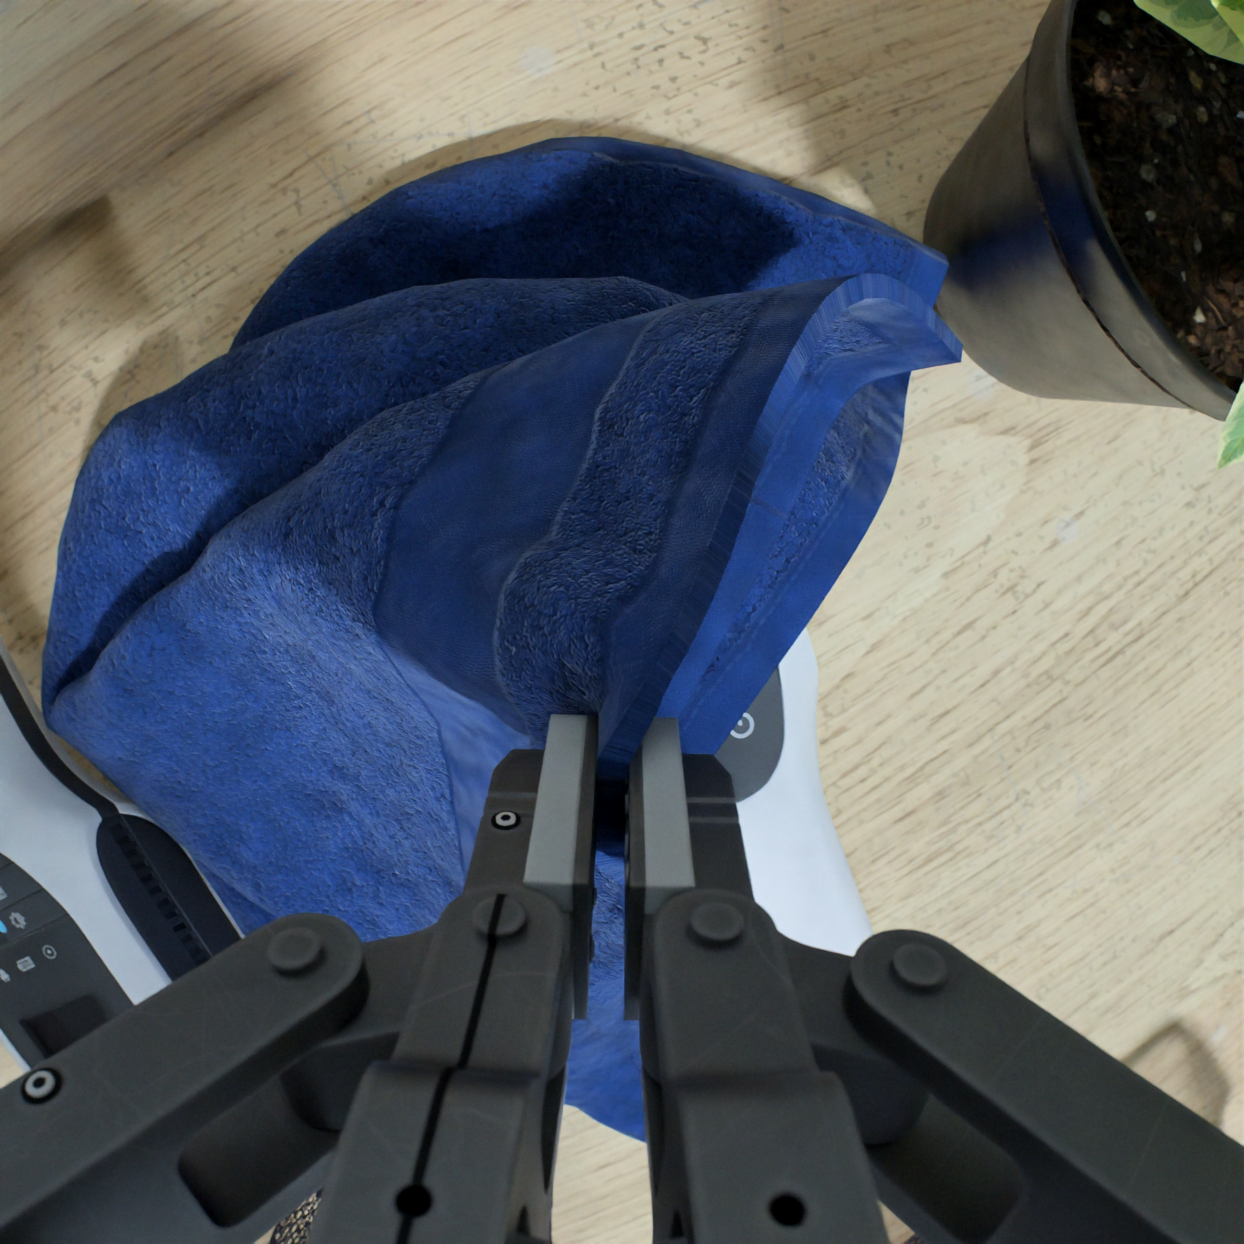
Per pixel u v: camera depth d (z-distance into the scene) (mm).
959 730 236
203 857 194
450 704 140
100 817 181
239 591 153
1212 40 86
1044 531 226
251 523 149
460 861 174
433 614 122
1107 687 238
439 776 164
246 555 148
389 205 175
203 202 189
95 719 168
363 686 157
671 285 192
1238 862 257
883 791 237
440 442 133
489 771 151
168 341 196
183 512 165
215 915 210
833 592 224
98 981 169
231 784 186
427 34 186
